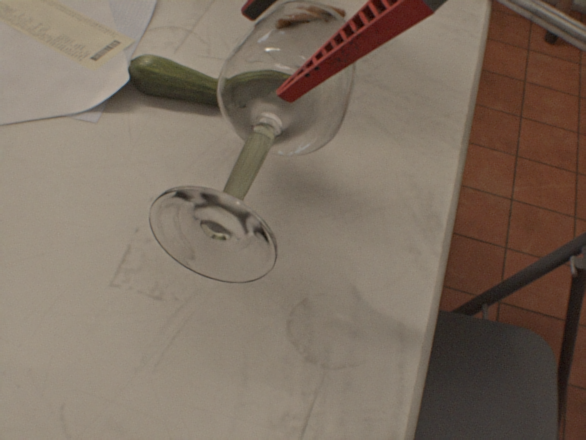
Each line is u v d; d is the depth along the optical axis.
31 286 0.659
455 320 1.063
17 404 0.591
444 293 1.647
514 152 1.953
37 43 0.857
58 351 0.624
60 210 0.715
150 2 0.916
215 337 0.650
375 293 0.699
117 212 0.721
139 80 0.803
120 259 0.688
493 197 1.844
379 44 0.490
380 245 0.734
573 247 0.988
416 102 0.871
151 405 0.604
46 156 0.755
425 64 0.917
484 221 1.791
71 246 0.691
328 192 0.769
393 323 0.680
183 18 0.918
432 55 0.930
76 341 0.632
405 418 0.624
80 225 0.707
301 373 0.639
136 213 0.723
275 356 0.646
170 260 0.694
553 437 0.965
